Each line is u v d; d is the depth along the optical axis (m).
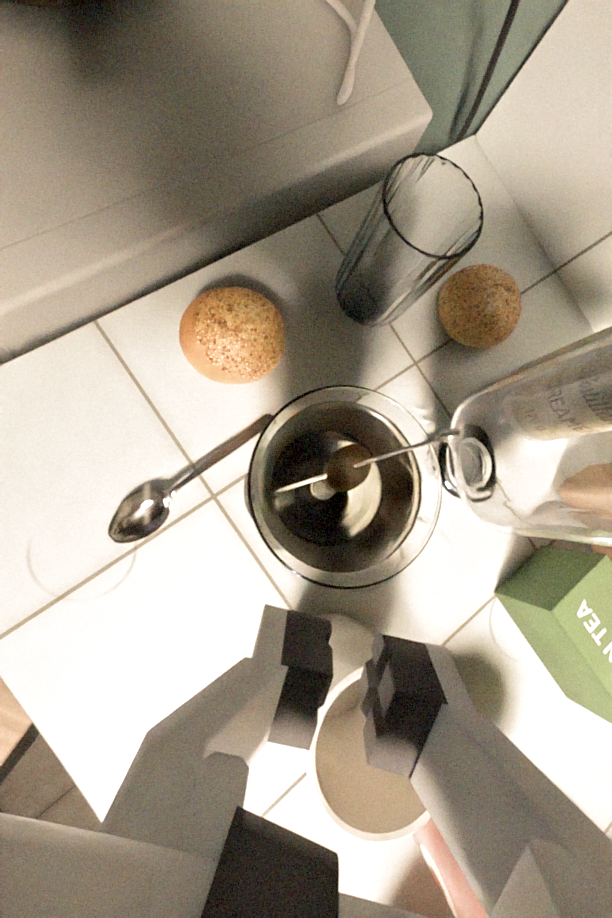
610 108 0.275
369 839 0.172
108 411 0.257
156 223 0.278
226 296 0.249
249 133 0.303
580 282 0.346
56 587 0.239
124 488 0.254
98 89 0.280
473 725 0.060
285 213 0.342
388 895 0.263
